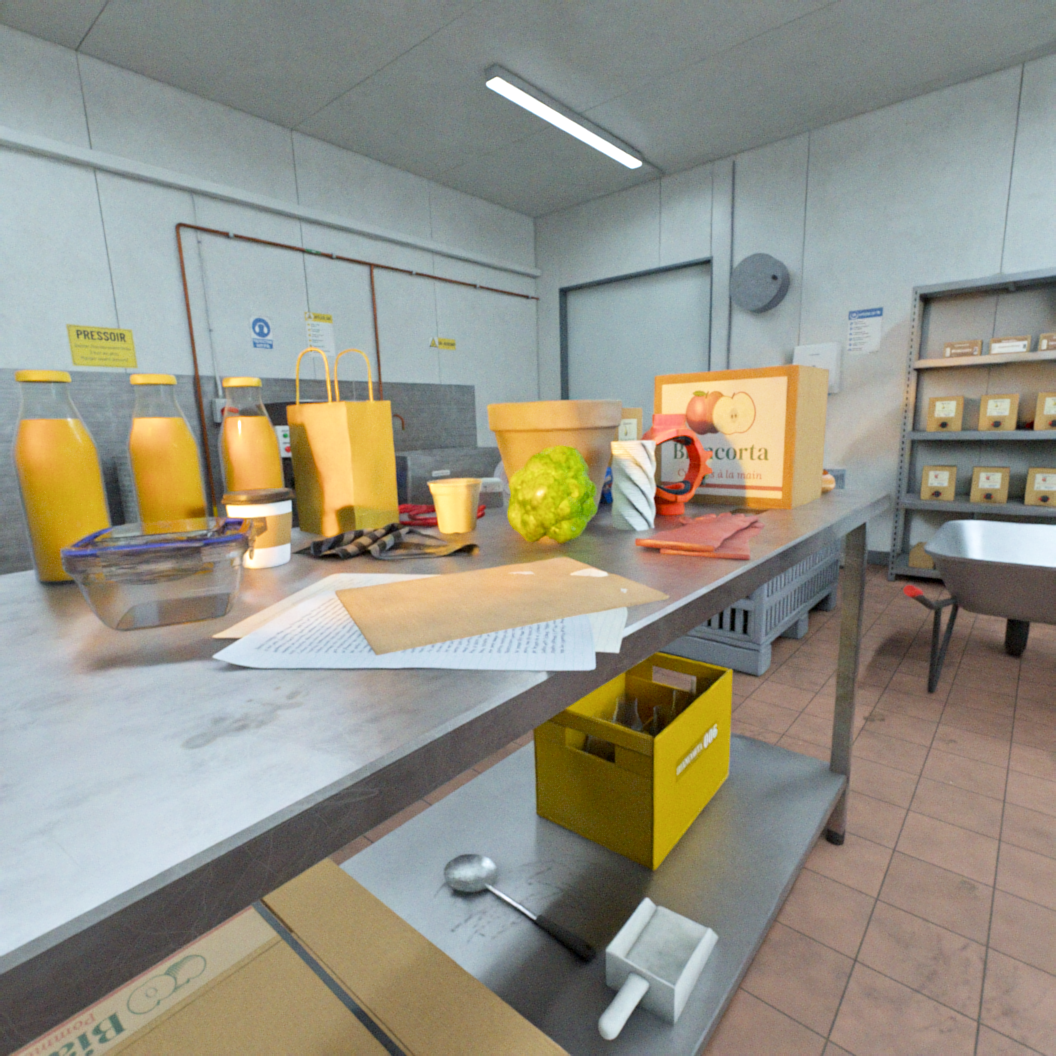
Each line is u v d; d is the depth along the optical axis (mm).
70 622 590
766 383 1142
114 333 3273
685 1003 914
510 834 1302
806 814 1336
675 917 1069
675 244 4864
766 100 3709
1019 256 3531
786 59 3286
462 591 641
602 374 5644
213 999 868
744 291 4336
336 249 4213
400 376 4733
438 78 3368
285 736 358
